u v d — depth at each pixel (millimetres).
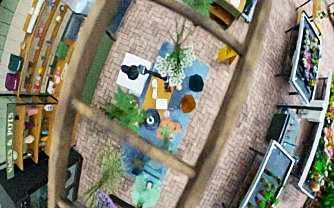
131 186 2983
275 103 2847
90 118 244
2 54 587
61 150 250
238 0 1559
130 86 1793
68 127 255
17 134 1085
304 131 3048
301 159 3207
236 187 3148
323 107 1524
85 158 2816
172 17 2419
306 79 2055
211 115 2813
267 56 2638
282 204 3437
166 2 215
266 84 2756
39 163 1646
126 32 2418
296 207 3575
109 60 2498
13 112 863
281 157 2312
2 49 567
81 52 207
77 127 2682
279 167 2345
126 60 1726
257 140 2974
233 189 3152
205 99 2752
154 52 2537
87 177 2894
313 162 2494
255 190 2388
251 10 2271
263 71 2699
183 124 1907
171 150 1734
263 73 2708
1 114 812
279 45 2590
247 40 244
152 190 565
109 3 206
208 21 223
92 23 197
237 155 3001
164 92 1820
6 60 672
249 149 2998
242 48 236
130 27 2404
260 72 2701
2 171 908
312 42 1717
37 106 1367
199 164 280
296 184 3361
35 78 1271
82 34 199
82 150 2779
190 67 1781
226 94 273
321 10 1563
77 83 235
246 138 2946
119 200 2952
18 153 1128
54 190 251
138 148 260
